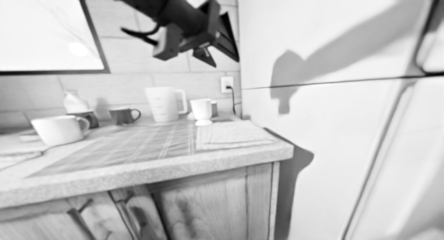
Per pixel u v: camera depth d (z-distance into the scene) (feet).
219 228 1.310
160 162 0.824
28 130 1.919
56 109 2.220
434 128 0.571
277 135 1.689
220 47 0.803
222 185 1.133
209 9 0.657
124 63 2.210
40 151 1.030
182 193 1.068
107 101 2.337
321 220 1.239
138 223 1.039
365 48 0.742
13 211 0.803
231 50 0.880
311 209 1.338
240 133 1.164
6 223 0.842
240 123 1.520
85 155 0.972
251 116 2.349
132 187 0.924
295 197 1.549
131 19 2.044
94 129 1.783
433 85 0.556
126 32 0.562
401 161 0.681
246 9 1.907
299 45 1.153
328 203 1.137
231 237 1.400
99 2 1.907
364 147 0.824
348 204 0.976
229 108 2.883
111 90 2.296
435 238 0.276
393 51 0.646
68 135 1.241
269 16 1.462
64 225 0.934
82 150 1.069
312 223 1.357
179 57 2.355
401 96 0.671
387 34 0.655
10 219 0.839
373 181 0.841
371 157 0.807
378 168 0.806
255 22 1.742
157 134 1.398
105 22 1.991
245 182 1.180
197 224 1.223
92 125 1.771
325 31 0.930
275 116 1.662
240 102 2.893
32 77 2.018
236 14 2.327
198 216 1.192
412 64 0.626
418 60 0.609
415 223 0.760
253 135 1.087
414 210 0.692
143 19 2.075
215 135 1.145
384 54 0.676
